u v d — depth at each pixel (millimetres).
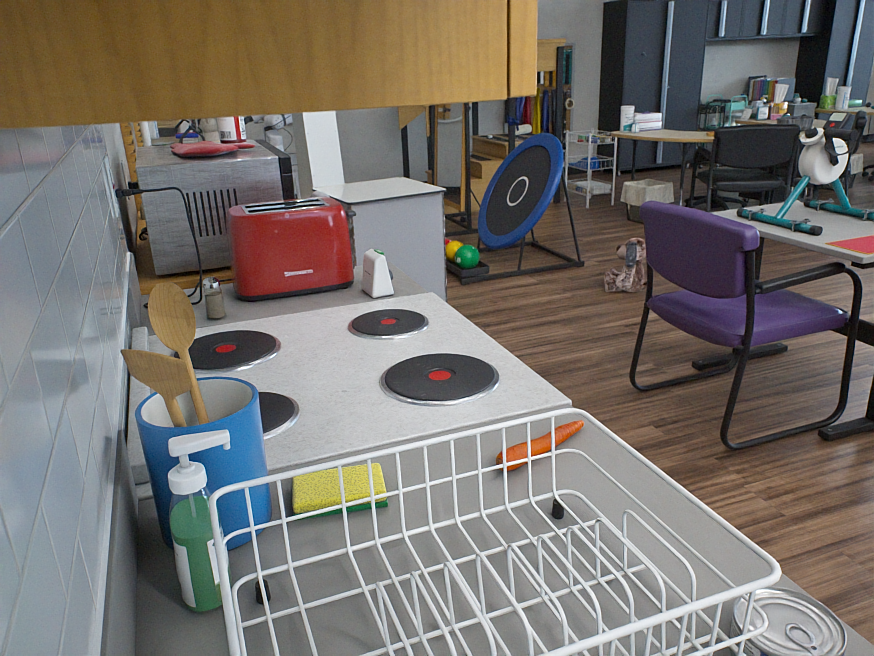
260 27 355
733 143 5120
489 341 1310
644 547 760
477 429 755
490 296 4413
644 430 2805
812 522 2242
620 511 820
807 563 2069
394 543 780
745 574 718
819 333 3667
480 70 402
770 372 3257
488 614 649
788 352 3458
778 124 5067
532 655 544
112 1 330
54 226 668
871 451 2613
